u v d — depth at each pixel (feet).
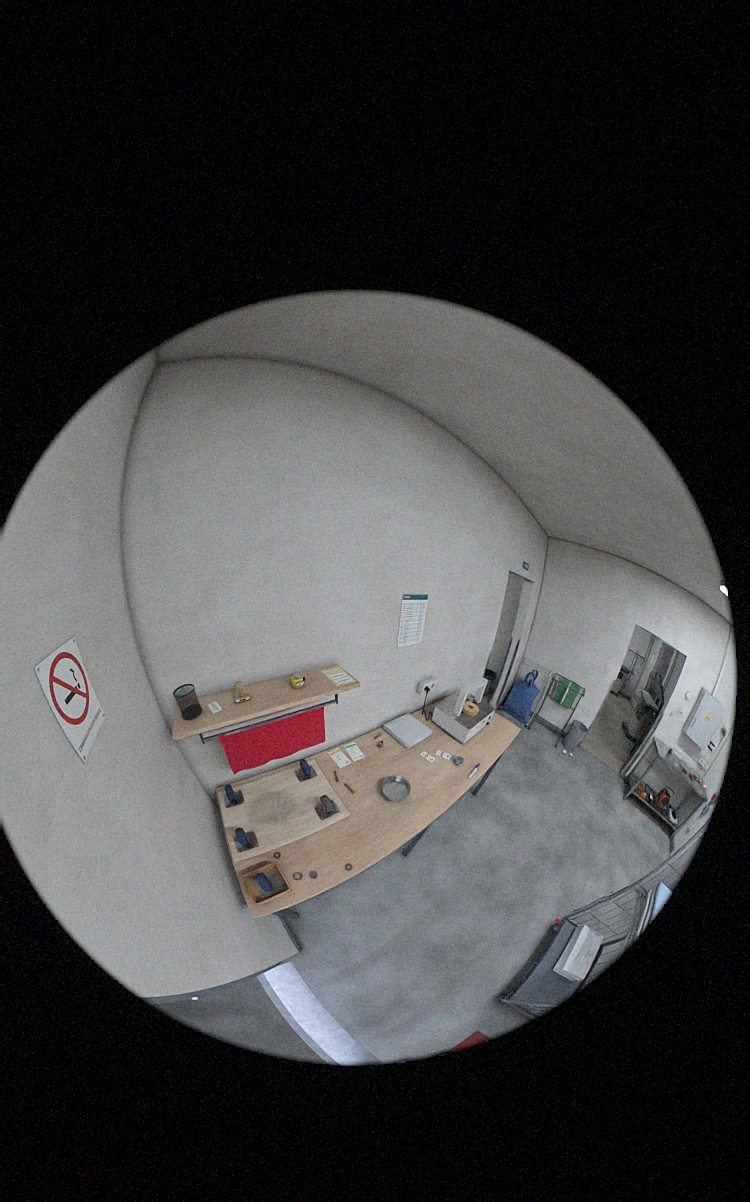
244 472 1.603
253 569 2.229
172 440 0.924
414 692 5.062
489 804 5.785
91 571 0.774
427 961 2.046
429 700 5.639
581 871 2.717
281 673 3.032
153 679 2.014
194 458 1.208
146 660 1.886
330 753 4.107
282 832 2.590
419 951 2.312
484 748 4.237
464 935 2.462
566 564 6.528
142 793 1.144
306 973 1.821
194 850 1.575
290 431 1.543
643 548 2.182
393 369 1.025
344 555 2.756
